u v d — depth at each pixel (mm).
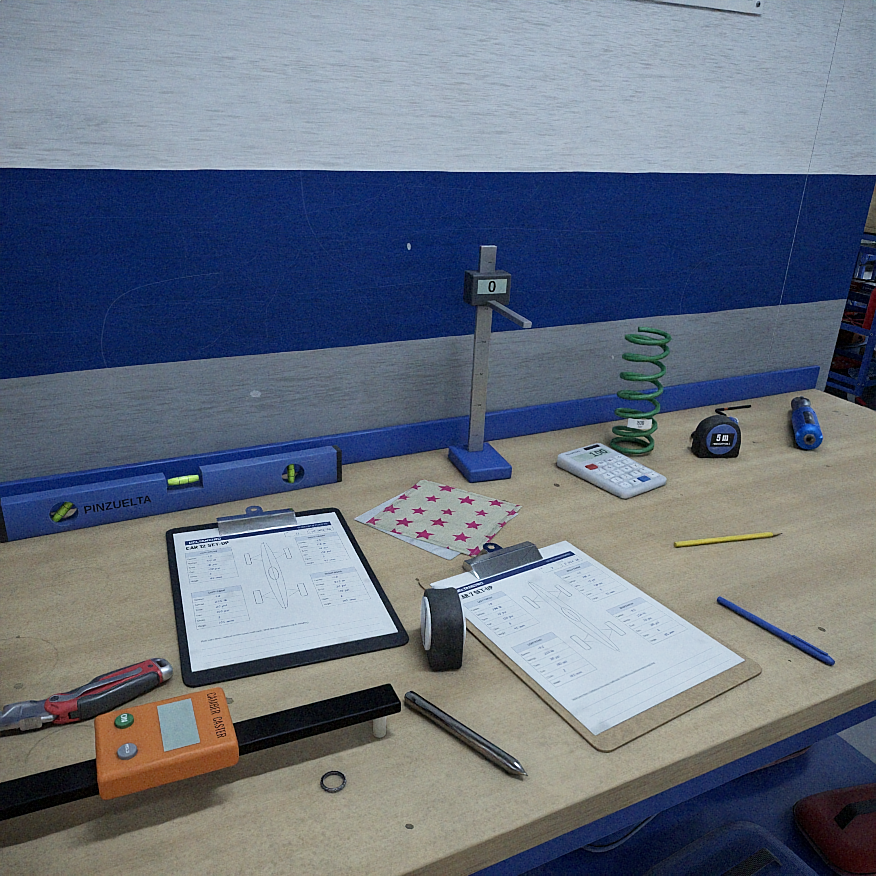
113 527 1018
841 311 1650
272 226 1053
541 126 1179
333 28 997
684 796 760
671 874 1307
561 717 729
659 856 1410
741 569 986
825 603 924
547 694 754
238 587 896
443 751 685
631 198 1301
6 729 676
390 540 1017
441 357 1249
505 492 1160
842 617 899
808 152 1442
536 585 925
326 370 1167
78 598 871
